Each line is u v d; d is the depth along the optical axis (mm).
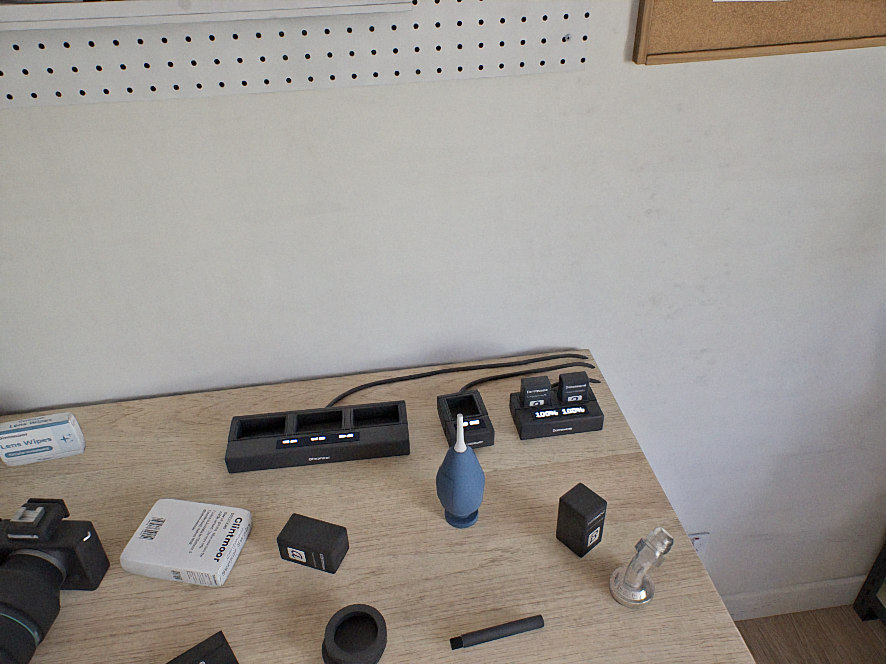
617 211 1035
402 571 819
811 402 1334
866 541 1628
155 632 767
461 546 845
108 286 982
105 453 986
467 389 1076
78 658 746
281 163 919
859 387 1329
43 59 789
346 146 919
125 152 882
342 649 733
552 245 1051
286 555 827
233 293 1017
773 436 1373
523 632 755
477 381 1081
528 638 749
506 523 870
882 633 1688
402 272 1039
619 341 1178
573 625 760
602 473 933
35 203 902
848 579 1696
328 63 834
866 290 1195
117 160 886
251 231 967
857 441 1419
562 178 991
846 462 1452
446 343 1126
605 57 904
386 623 767
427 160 946
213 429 1019
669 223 1060
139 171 898
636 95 939
